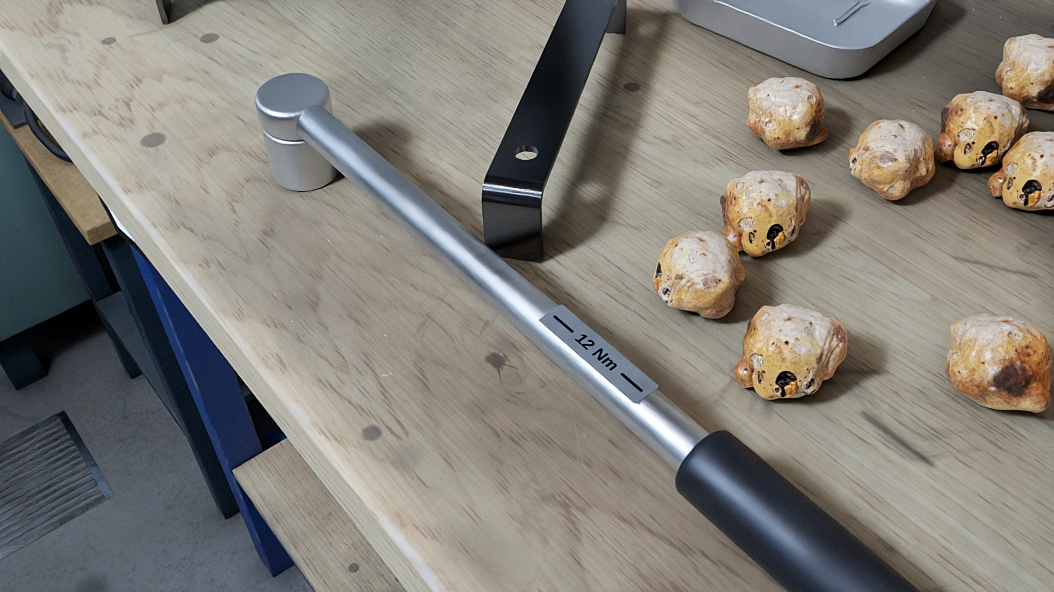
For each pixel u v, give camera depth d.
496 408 0.389
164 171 0.502
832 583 0.303
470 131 0.517
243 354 0.419
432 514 0.357
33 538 1.403
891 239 0.449
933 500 0.354
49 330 1.685
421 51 0.572
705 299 0.396
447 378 0.401
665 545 0.345
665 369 0.401
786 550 0.311
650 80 0.543
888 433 0.375
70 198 1.049
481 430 0.382
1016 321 0.369
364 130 0.520
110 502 1.441
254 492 1.150
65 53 0.583
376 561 1.083
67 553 1.385
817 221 0.459
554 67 0.485
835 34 0.562
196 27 0.599
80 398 1.579
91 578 1.357
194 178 0.497
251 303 0.434
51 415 1.557
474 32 0.584
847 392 0.389
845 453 0.370
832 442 0.373
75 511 1.432
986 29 0.567
